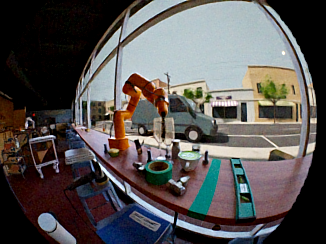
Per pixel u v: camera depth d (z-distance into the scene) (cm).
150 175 28.5
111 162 43.7
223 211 12.4
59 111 843.2
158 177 27.7
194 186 25.0
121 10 109.6
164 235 23.3
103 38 172.7
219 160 38.7
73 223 42.4
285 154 69.5
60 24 87.4
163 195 22.7
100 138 97.8
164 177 27.9
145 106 608.1
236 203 12.6
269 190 9.1
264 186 12.0
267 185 11.4
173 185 24.3
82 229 40.7
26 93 314.5
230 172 27.2
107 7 114.9
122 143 64.4
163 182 27.9
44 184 77.9
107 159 46.9
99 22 159.6
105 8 114.4
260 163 24.0
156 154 55.2
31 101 381.1
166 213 82.0
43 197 48.0
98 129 1019.2
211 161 39.5
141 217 34.2
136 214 36.1
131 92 62.3
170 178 29.7
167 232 25.0
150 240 19.8
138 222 30.6
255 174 19.7
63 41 163.0
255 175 19.2
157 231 25.2
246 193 13.4
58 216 37.2
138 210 39.3
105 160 45.4
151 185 27.7
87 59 259.2
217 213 12.6
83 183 51.5
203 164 38.2
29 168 83.1
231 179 23.2
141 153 53.6
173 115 485.8
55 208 47.0
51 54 186.0
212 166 34.9
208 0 29.1
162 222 30.8
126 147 66.8
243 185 16.7
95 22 153.5
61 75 385.2
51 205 46.5
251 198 10.6
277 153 94.0
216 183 23.8
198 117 404.8
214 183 24.1
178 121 469.9
